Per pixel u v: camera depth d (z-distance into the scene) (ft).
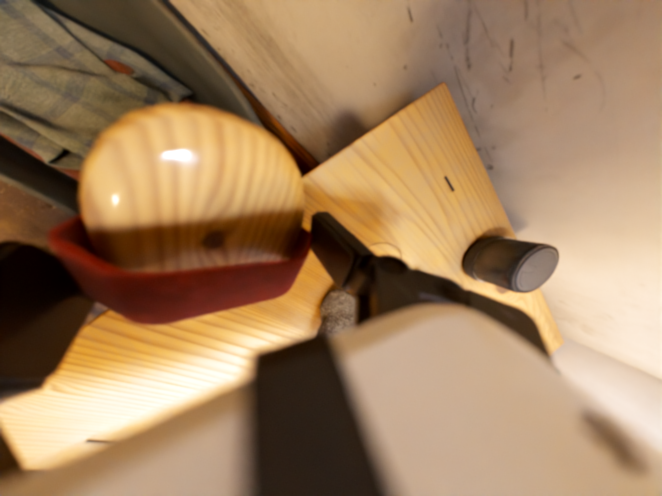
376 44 0.593
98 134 1.450
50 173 1.597
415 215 0.611
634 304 0.804
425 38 0.503
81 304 0.179
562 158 0.531
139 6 1.133
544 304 1.144
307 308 0.590
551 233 0.771
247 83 1.388
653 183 0.456
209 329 0.509
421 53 0.537
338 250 0.215
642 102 0.370
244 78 1.352
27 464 0.468
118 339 0.444
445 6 0.431
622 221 0.568
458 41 0.466
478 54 0.463
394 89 0.682
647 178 0.455
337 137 1.214
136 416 0.521
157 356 0.487
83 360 0.435
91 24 1.428
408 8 0.474
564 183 0.582
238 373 0.585
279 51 0.896
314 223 0.263
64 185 1.607
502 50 0.431
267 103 1.454
